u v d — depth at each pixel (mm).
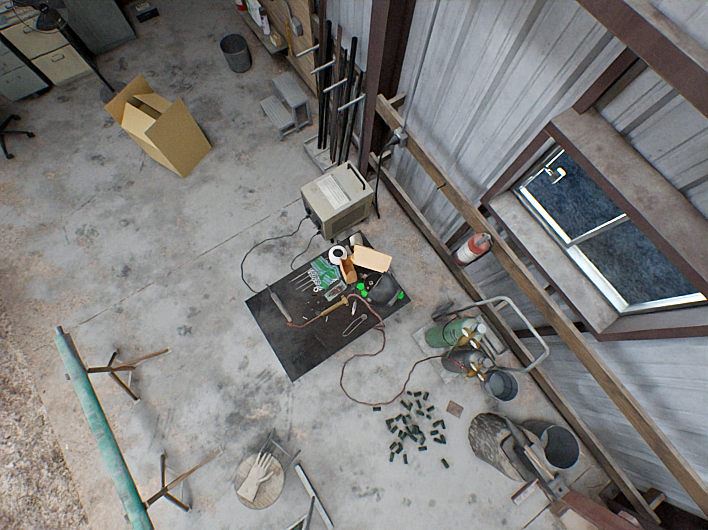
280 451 2780
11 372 2895
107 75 3815
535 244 1872
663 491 2362
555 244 1876
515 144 1791
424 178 2827
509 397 2783
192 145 3316
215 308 3100
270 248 3282
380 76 2315
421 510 2690
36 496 2642
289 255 3267
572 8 1216
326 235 3026
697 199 1216
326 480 2730
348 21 2519
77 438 2764
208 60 3918
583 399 2571
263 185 3475
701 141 1107
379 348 3041
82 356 2947
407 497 2713
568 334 1962
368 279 2382
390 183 2986
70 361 2214
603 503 2741
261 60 3940
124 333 3013
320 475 2739
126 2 4134
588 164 1278
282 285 2352
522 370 2067
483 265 2764
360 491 2715
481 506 2710
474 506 2708
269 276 3202
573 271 1833
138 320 3049
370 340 3058
